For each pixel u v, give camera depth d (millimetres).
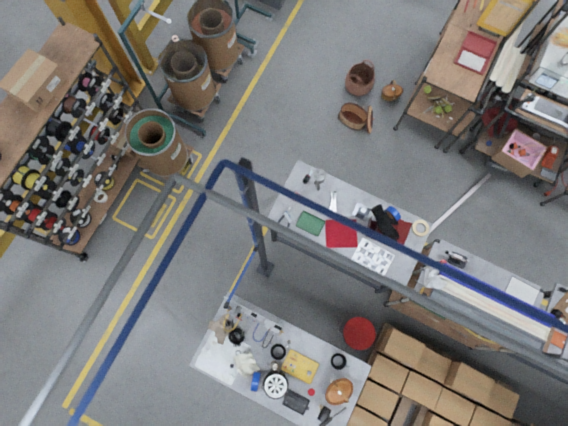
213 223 4449
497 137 4079
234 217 4467
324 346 3360
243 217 4468
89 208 4303
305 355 3343
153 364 4123
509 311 3111
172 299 4266
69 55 3068
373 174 4593
